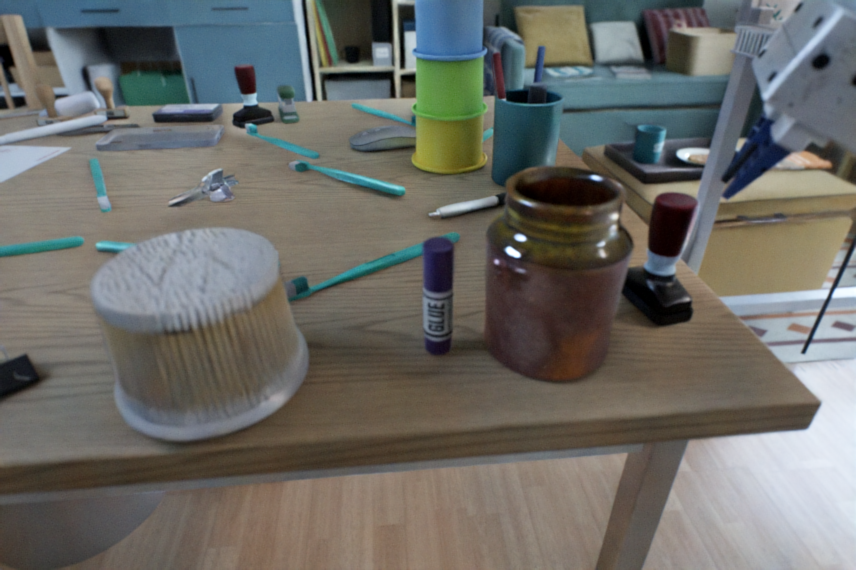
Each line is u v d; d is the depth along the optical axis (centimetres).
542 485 115.8
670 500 112.5
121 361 29.3
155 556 102.7
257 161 73.3
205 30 254.8
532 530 106.8
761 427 34.8
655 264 40.8
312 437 31.7
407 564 101.1
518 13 294.4
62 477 31.1
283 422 32.7
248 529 107.4
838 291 140.4
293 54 263.9
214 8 246.2
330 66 292.4
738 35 98.9
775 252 151.1
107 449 31.0
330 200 61.7
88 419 33.0
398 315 42.3
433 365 37.1
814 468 119.2
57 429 32.4
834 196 144.1
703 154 160.3
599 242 31.2
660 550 103.1
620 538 48.9
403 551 103.3
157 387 29.2
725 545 103.9
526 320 33.5
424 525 107.9
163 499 113.4
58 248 51.7
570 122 268.6
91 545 100.9
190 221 57.2
